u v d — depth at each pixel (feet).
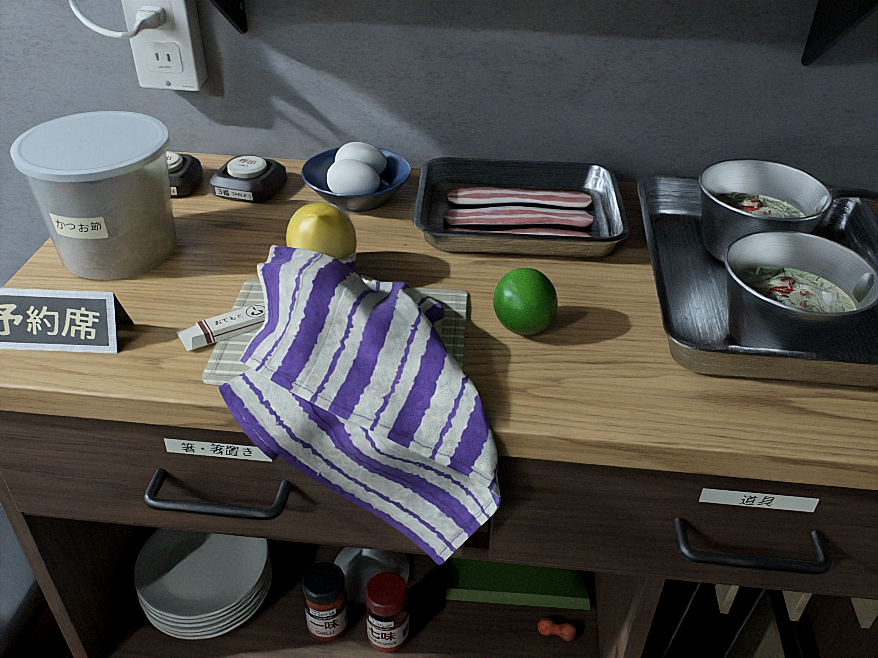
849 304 2.230
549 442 2.021
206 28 2.915
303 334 2.061
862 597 2.333
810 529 2.143
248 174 2.887
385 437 1.996
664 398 2.117
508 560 2.399
